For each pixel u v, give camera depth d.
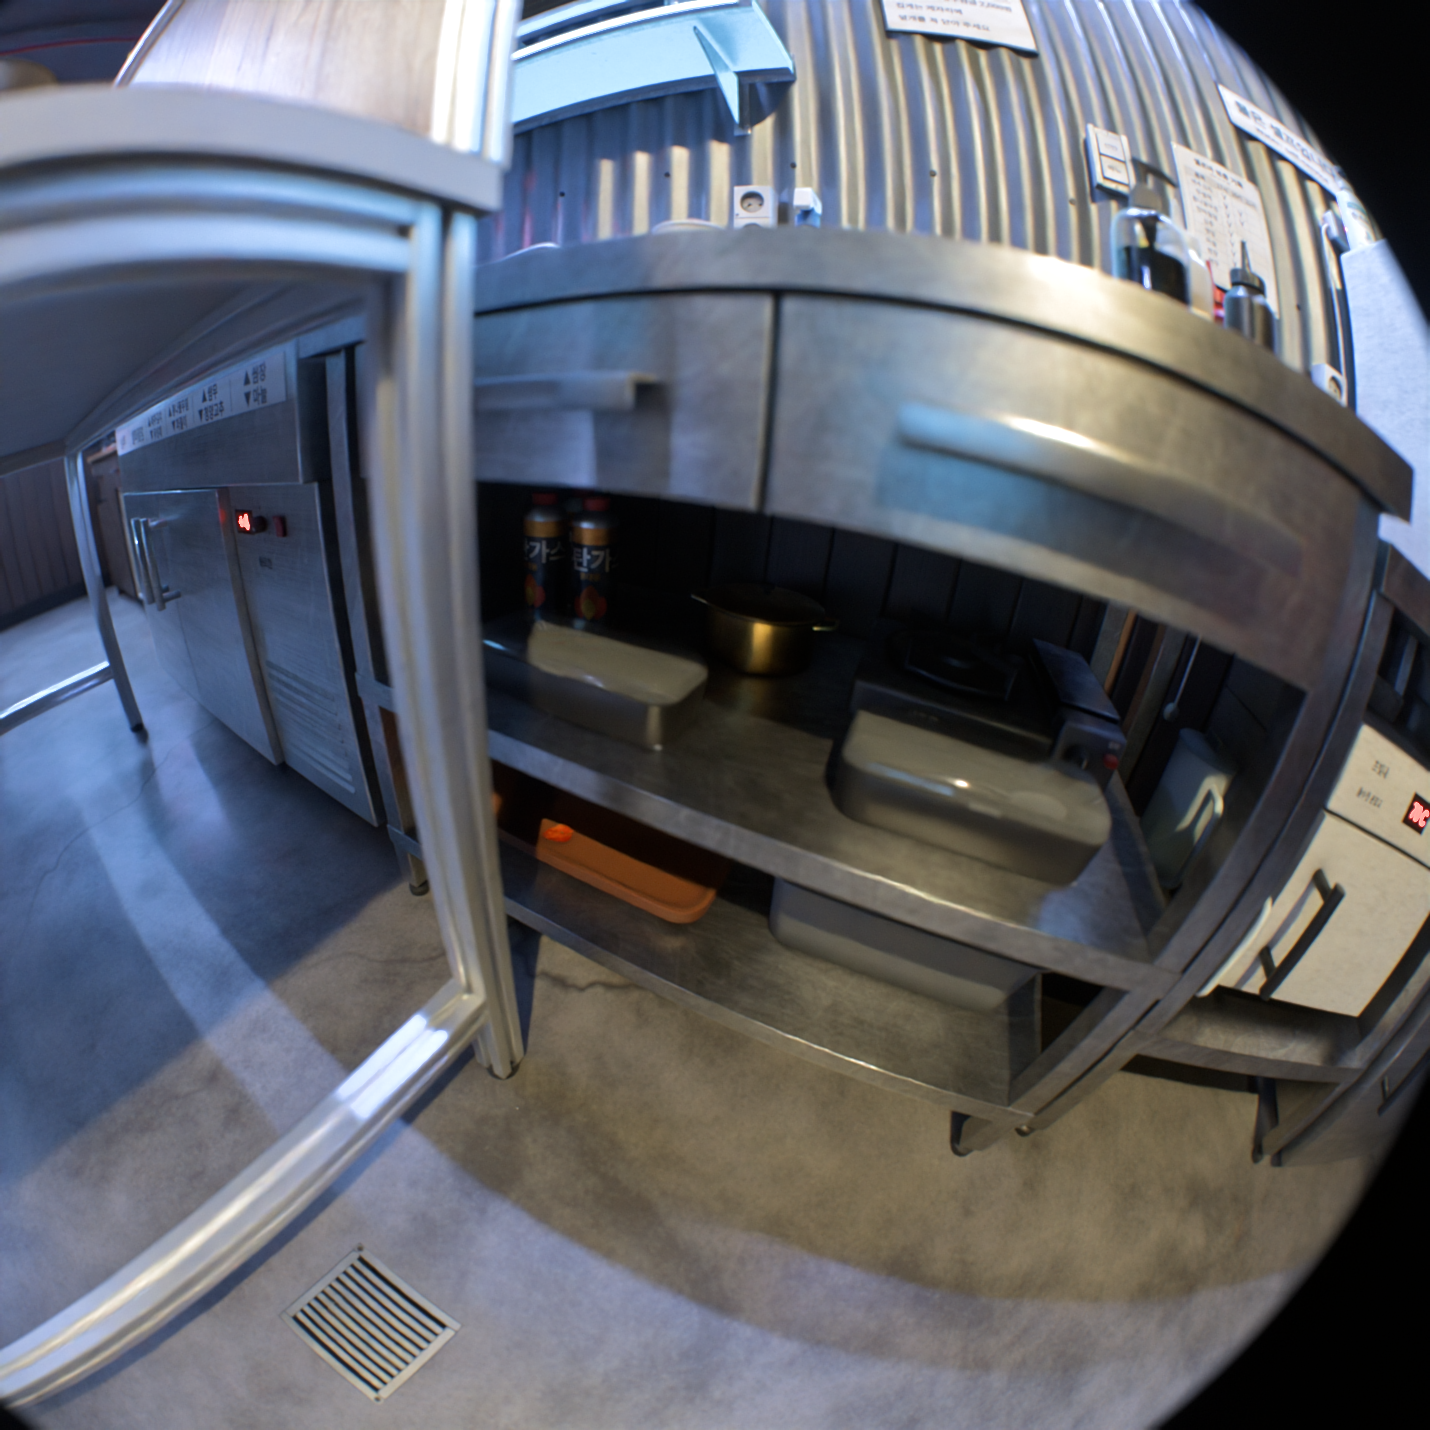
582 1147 0.530
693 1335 0.315
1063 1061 0.340
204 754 1.203
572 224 0.826
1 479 1.823
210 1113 0.485
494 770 0.917
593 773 0.525
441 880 0.434
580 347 0.344
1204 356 0.128
